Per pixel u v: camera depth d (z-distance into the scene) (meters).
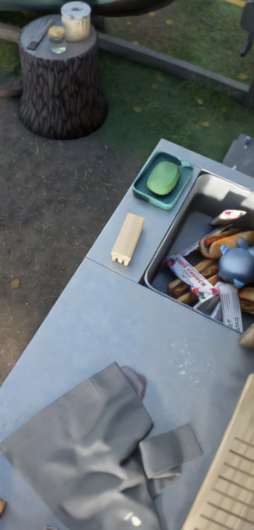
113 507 0.659
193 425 0.732
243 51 1.882
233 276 0.905
